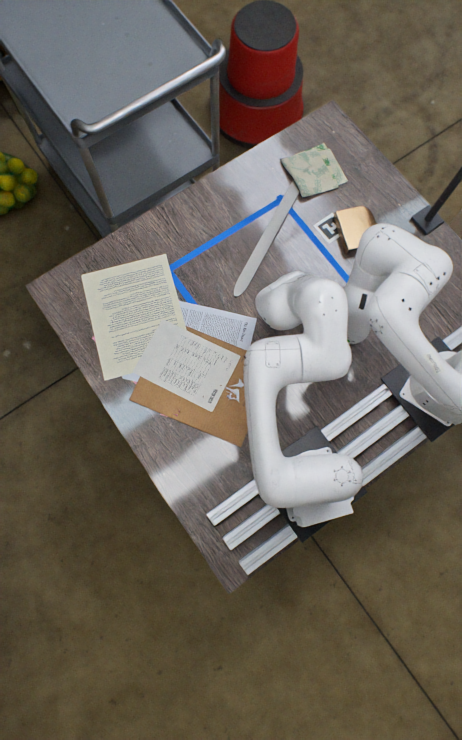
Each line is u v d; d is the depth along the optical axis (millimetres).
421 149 2212
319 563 1763
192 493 1046
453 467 1856
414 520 1805
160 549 1768
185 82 1155
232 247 1194
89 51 1269
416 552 1777
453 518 1808
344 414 1063
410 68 2324
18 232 2081
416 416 1057
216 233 1203
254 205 1224
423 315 1156
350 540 1784
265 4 1873
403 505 1818
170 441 1073
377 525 1799
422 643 1701
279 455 753
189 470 1058
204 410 1088
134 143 1612
